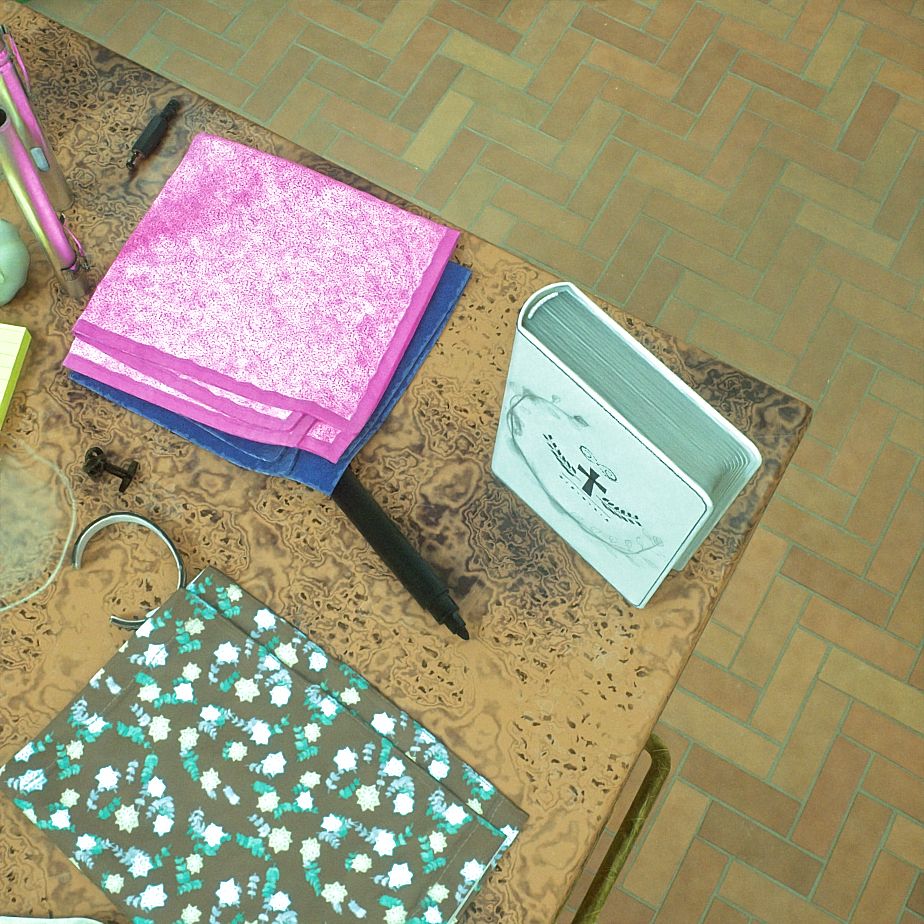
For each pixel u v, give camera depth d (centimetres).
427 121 182.1
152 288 64.4
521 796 56.9
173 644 58.3
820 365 168.5
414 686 58.6
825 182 179.6
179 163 69.2
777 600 156.1
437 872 55.1
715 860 144.3
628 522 53.1
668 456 46.5
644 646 59.6
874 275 174.0
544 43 187.8
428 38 187.6
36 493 61.8
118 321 63.7
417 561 59.4
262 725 57.3
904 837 145.7
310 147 179.8
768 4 191.7
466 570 60.8
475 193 177.6
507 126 181.9
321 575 60.6
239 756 56.8
